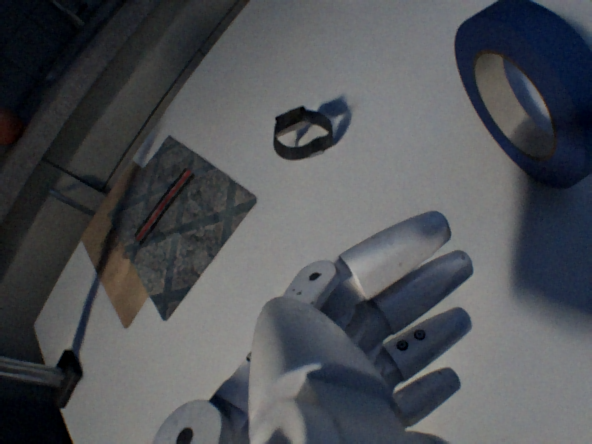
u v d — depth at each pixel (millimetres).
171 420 60
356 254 82
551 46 133
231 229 366
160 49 683
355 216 293
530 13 142
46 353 475
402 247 81
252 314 303
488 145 256
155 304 378
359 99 357
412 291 92
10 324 590
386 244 82
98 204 679
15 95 906
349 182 314
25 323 613
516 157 229
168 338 345
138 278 420
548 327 183
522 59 152
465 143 268
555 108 149
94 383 379
